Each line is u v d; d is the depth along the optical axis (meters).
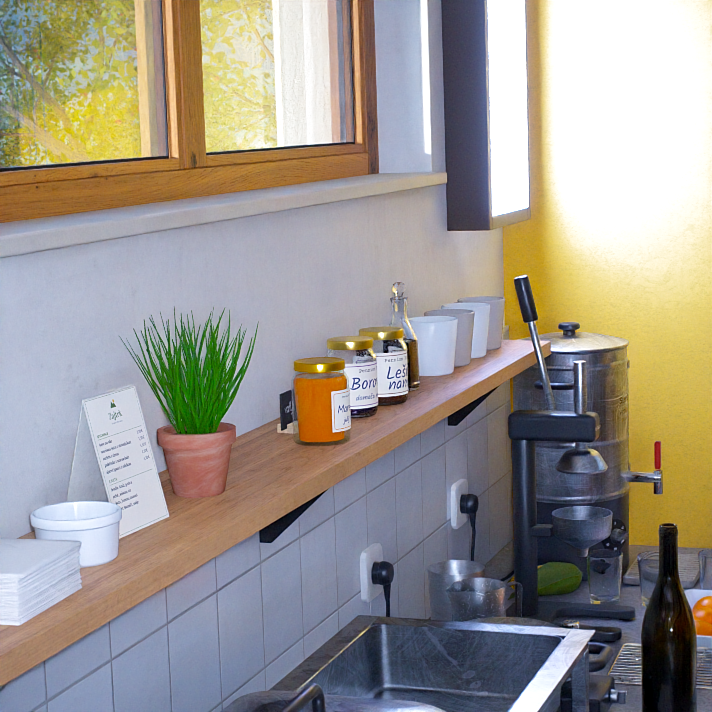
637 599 3.274
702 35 3.505
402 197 3.049
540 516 3.406
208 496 2.000
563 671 2.181
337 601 2.732
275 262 2.501
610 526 3.064
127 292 2.066
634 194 3.594
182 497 2.002
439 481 3.245
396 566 3.010
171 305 2.179
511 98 3.449
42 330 1.878
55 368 1.906
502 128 3.387
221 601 2.309
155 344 2.139
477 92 3.251
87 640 1.959
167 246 2.166
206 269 2.277
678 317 3.600
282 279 2.527
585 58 3.588
